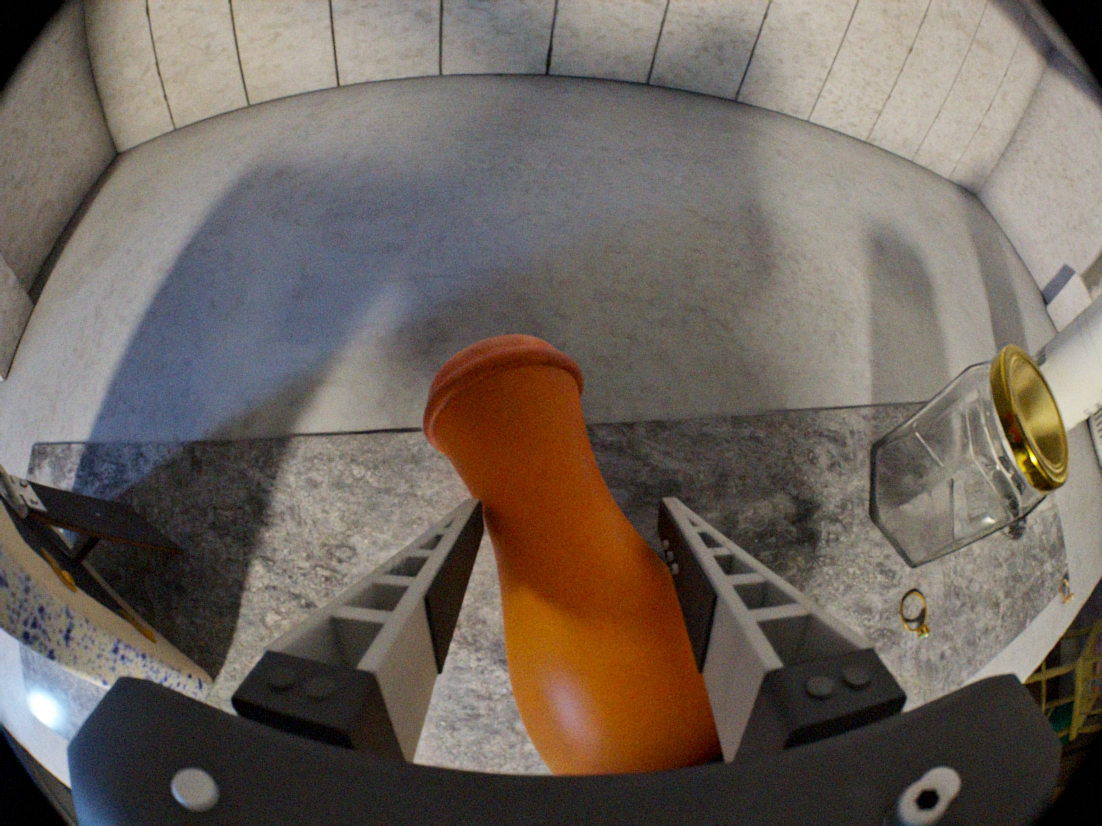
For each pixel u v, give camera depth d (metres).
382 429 0.193
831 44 0.313
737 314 0.245
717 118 0.364
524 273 0.240
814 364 0.236
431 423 0.154
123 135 0.280
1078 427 0.267
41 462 0.151
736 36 0.324
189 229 0.240
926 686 0.154
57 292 0.207
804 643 0.069
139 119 0.275
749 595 0.083
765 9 0.291
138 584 0.141
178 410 0.183
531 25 0.317
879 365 0.244
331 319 0.216
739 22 0.309
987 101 0.307
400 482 0.182
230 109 0.319
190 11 0.201
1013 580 0.182
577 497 0.132
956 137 0.380
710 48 0.339
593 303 0.236
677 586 0.110
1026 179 0.346
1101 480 0.241
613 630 0.104
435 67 0.343
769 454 0.205
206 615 0.143
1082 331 0.158
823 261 0.281
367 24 0.288
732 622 0.071
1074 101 0.165
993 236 0.403
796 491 0.198
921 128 0.384
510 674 0.117
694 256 0.262
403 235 0.246
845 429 0.217
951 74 0.296
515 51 0.340
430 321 0.221
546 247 0.251
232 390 0.192
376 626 0.071
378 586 0.085
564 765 0.096
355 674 0.056
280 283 0.224
